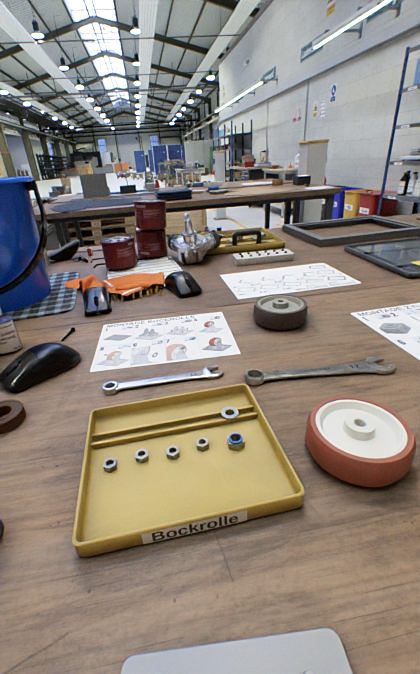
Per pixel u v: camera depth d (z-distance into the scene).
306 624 0.228
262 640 0.216
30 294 0.779
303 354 0.527
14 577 0.266
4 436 0.409
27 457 0.376
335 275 0.839
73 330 0.654
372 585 0.245
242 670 0.204
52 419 0.431
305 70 6.172
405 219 1.388
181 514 0.300
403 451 0.305
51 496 0.330
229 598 0.244
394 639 0.218
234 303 0.726
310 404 0.423
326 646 0.211
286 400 0.433
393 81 4.154
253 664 0.206
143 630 0.231
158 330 0.634
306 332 0.590
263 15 7.664
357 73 4.786
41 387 0.495
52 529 0.300
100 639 0.228
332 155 5.673
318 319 0.632
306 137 6.460
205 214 5.564
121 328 0.652
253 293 0.769
